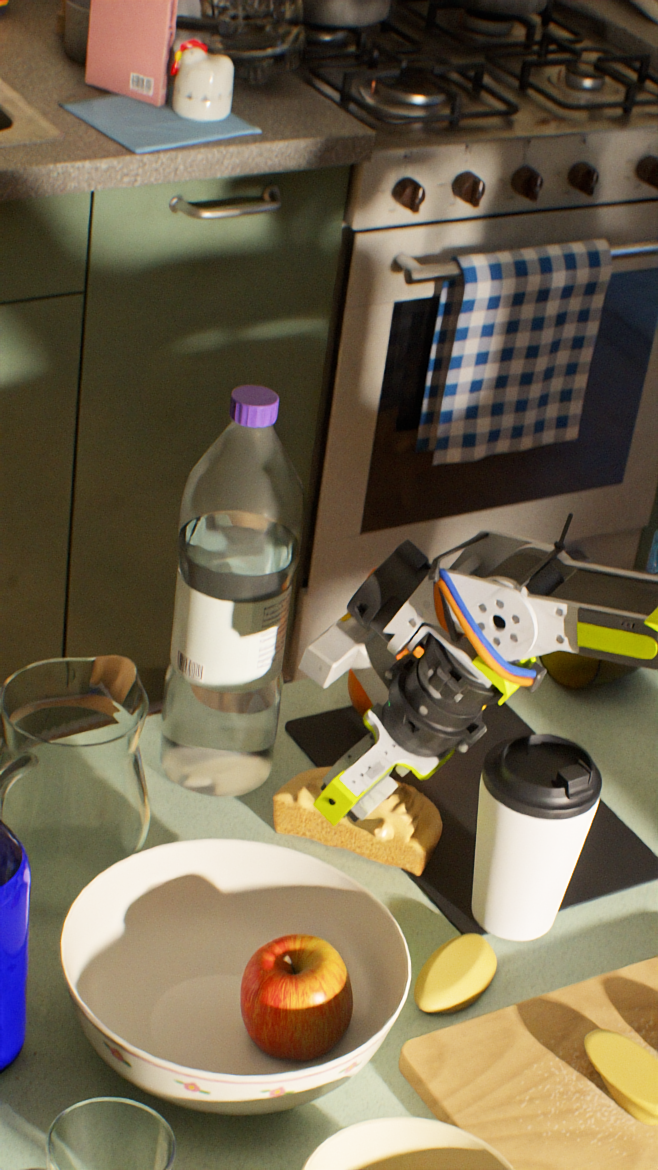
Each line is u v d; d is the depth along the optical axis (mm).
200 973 1466
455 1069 1416
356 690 1694
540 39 2927
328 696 1761
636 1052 1429
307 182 2570
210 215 2473
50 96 2493
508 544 1437
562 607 1364
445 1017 1478
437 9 2961
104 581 2767
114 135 2409
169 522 2768
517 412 2848
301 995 1371
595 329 2839
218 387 2683
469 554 1457
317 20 2793
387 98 2714
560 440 2927
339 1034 1401
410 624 1426
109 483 2679
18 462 2584
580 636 1362
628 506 3196
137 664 2882
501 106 2760
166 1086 1319
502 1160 1289
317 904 1481
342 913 1471
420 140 2616
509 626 1386
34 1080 1374
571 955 1549
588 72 2850
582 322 2821
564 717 1786
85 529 2701
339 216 2626
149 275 2528
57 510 2659
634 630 1341
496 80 2843
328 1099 1400
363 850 1594
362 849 1594
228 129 2470
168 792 1631
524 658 1399
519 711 1783
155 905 1472
